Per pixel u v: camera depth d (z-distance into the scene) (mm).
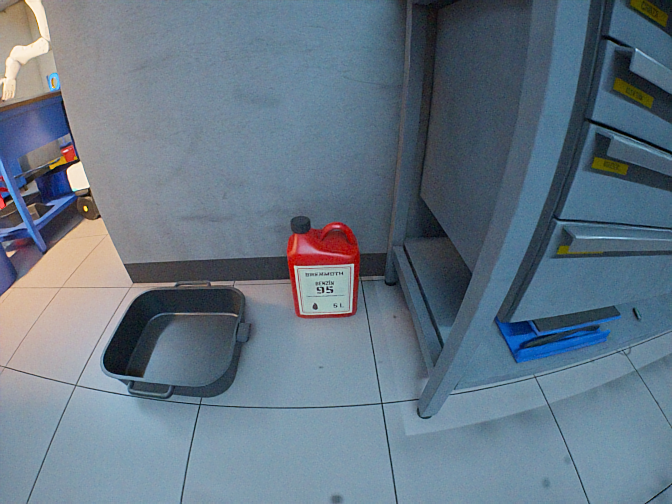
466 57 413
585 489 384
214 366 696
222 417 588
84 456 440
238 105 626
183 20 469
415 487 468
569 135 232
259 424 582
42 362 622
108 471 430
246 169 735
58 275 988
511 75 306
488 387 646
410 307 689
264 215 828
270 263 940
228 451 524
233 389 651
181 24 474
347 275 744
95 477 409
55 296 875
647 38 132
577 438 488
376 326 821
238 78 583
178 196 763
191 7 452
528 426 543
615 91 174
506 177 272
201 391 588
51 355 651
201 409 599
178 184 740
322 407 625
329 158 734
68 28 396
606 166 227
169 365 686
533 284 334
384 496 457
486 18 320
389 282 959
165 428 546
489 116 385
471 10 351
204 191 763
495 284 328
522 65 278
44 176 1323
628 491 343
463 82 444
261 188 774
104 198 731
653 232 281
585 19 137
